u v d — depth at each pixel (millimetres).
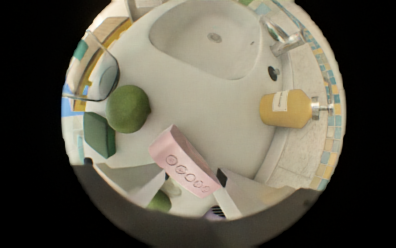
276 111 133
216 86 155
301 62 141
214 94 154
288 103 106
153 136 129
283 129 171
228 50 312
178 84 140
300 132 126
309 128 102
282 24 204
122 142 113
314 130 86
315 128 84
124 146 113
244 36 316
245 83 172
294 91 99
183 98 142
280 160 148
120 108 67
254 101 177
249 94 174
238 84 167
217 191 113
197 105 147
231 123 162
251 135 175
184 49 268
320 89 76
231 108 162
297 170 90
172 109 138
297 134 133
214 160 154
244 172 174
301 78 147
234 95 164
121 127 71
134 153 119
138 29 111
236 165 167
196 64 277
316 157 56
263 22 130
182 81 141
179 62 140
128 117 73
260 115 177
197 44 282
